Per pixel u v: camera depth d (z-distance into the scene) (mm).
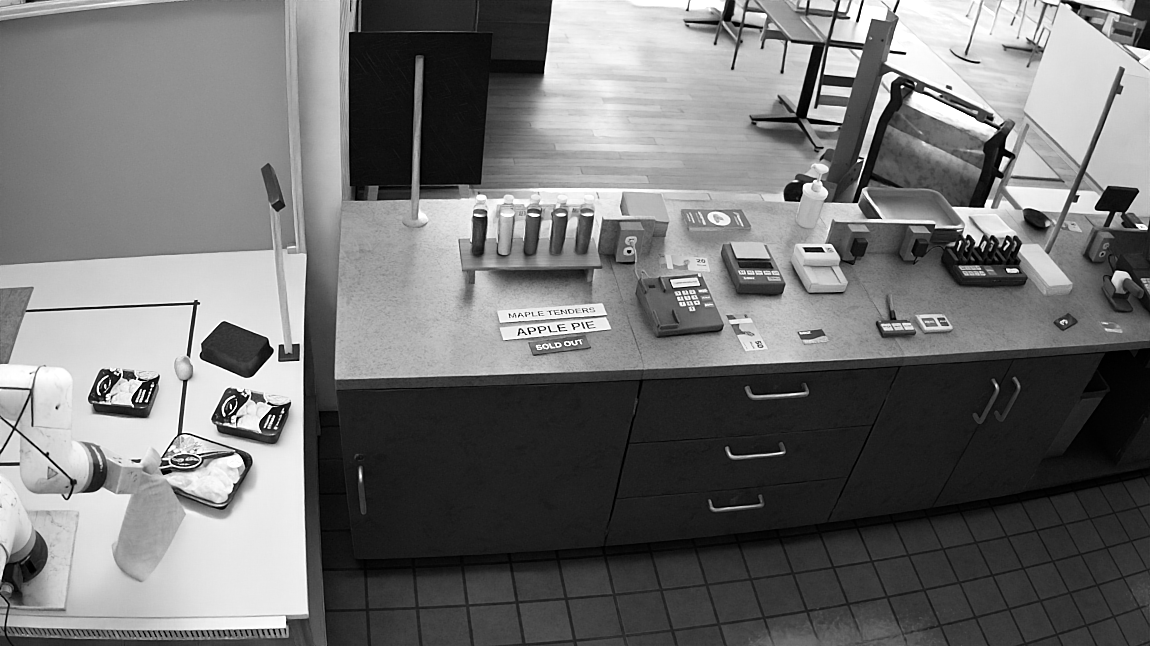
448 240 2749
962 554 3177
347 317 2429
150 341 2375
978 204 4279
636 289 2637
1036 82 4600
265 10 2264
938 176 4355
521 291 2605
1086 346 2764
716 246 2898
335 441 3264
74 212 2488
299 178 2588
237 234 2690
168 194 2540
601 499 2751
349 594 2777
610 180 4873
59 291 2474
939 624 2922
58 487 1436
